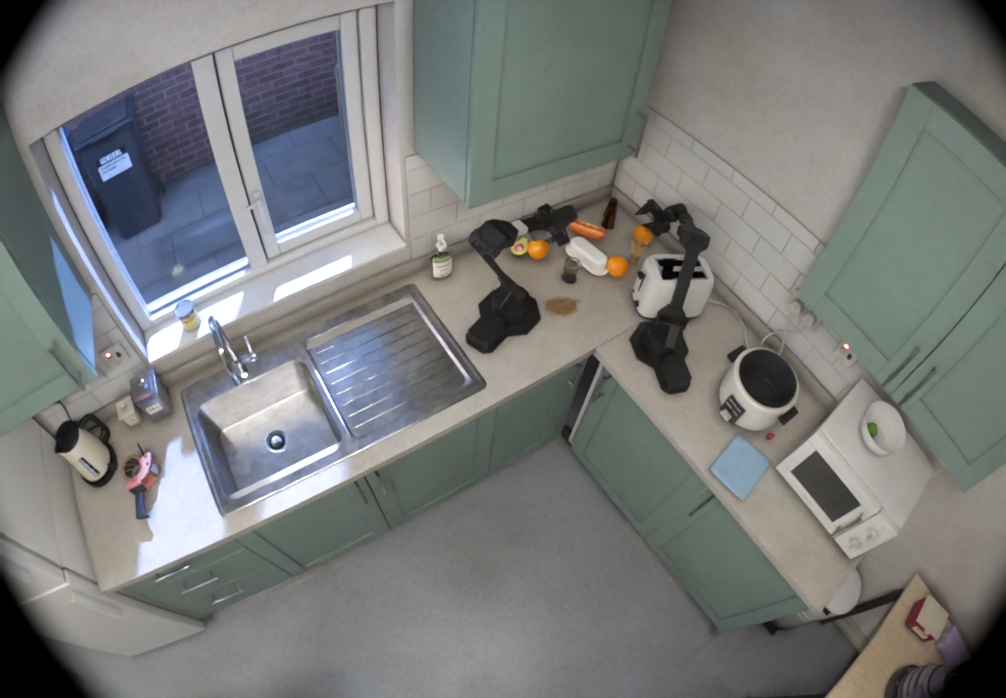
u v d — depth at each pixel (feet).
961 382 2.973
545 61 3.781
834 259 3.797
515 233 4.858
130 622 4.111
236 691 5.161
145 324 4.758
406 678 5.804
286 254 5.524
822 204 4.671
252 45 3.572
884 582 5.297
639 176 6.910
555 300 6.239
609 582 6.957
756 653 6.166
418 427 5.090
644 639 6.393
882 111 3.559
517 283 6.355
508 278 5.415
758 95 4.732
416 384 5.402
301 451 5.346
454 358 5.623
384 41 4.125
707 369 5.808
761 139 4.986
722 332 6.169
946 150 2.478
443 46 3.660
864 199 3.301
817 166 4.521
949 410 3.142
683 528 6.016
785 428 5.378
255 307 5.157
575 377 6.578
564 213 5.285
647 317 6.135
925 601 4.100
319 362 5.446
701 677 5.968
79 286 3.297
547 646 6.294
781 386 5.349
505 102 3.894
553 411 7.043
